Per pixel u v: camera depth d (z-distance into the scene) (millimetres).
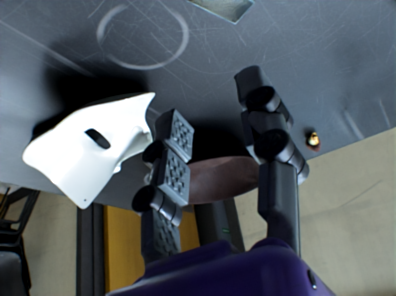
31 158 349
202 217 3036
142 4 266
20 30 270
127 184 583
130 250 2233
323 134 526
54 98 351
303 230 1299
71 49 296
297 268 70
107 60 314
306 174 115
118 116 389
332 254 1214
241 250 1407
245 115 128
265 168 105
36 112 367
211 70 349
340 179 1278
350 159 1280
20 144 419
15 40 278
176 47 313
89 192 429
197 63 337
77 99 358
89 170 423
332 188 1285
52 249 2170
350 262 1173
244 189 561
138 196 134
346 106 459
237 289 70
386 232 1139
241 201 1492
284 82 388
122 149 419
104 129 390
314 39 332
